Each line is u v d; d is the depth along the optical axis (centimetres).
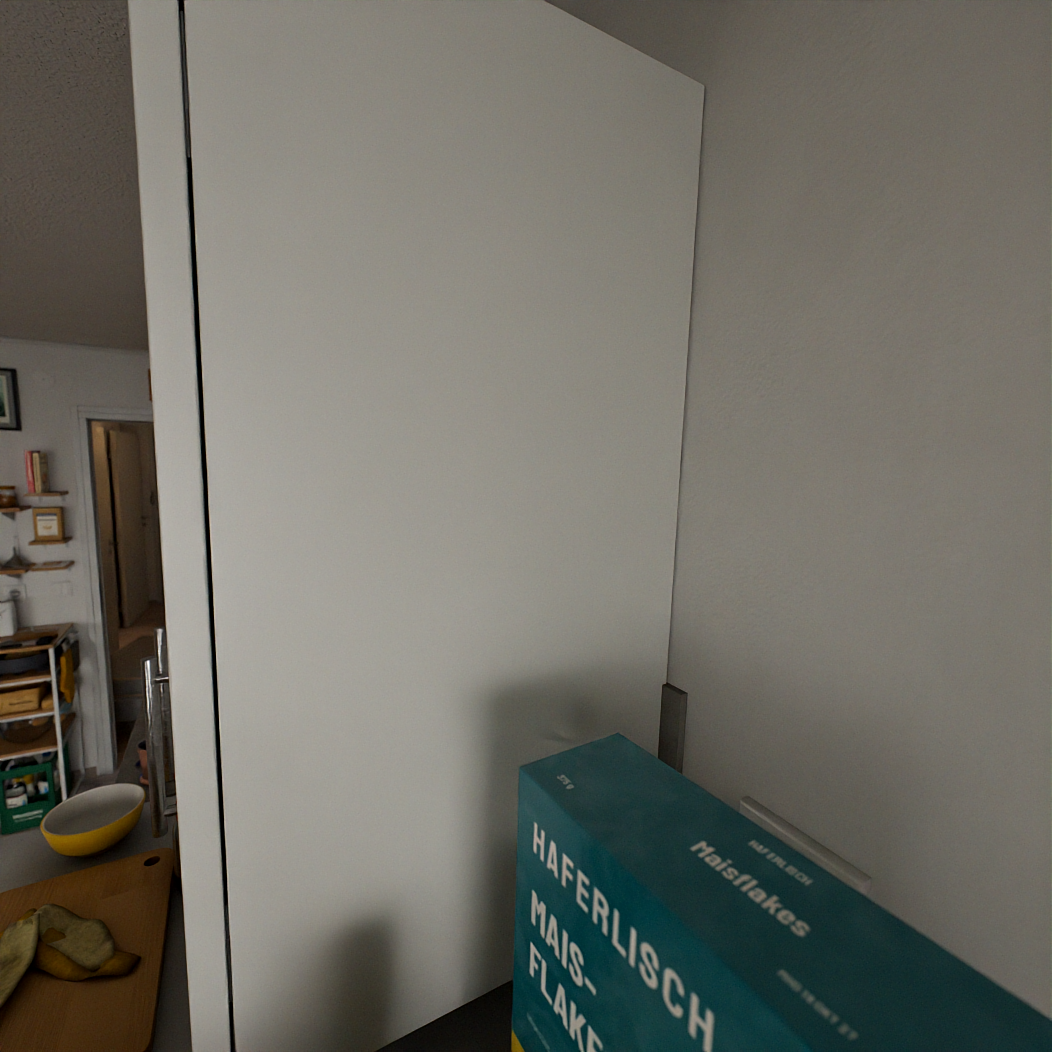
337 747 29.8
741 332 35.3
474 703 33.9
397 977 33.6
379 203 27.4
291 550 27.4
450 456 31.0
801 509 32.1
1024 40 22.5
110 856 63.3
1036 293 22.5
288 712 28.3
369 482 28.9
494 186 30.3
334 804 30.2
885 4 27.1
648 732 42.1
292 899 29.7
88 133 87.2
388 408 28.9
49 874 60.4
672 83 35.5
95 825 66.8
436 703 32.6
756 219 34.0
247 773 27.7
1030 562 23.0
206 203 23.8
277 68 24.5
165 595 25.1
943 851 26.3
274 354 25.9
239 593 26.4
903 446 27.1
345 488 28.3
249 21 23.8
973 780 25.1
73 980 47.1
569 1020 21.1
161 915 53.9
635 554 39.1
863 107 28.2
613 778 22.9
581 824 20.0
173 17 22.6
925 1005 13.6
